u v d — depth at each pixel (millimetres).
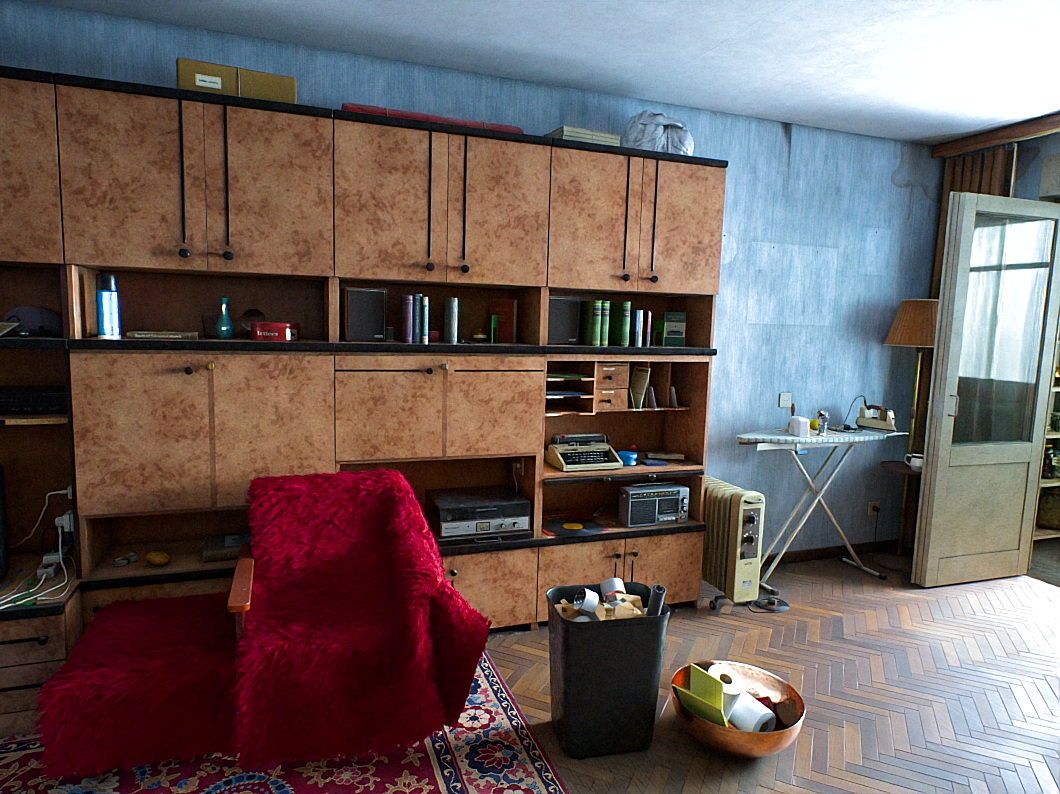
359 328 2766
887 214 4062
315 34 2740
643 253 3053
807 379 4003
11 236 2235
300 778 2076
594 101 3330
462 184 2731
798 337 3942
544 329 2952
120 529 2811
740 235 3719
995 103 3327
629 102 3395
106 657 2037
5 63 2511
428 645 2160
